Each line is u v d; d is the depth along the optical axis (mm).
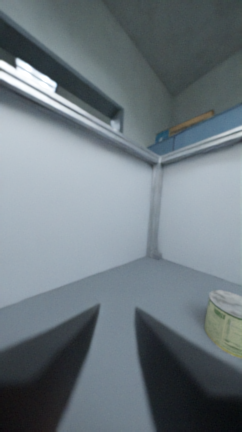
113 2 657
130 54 810
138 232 614
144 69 906
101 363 195
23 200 302
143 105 947
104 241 482
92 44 648
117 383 173
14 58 859
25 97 269
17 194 293
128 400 158
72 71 596
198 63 913
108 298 342
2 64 226
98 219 450
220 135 411
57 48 553
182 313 297
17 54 532
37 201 321
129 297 348
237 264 428
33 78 1037
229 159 427
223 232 452
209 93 973
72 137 356
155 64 926
